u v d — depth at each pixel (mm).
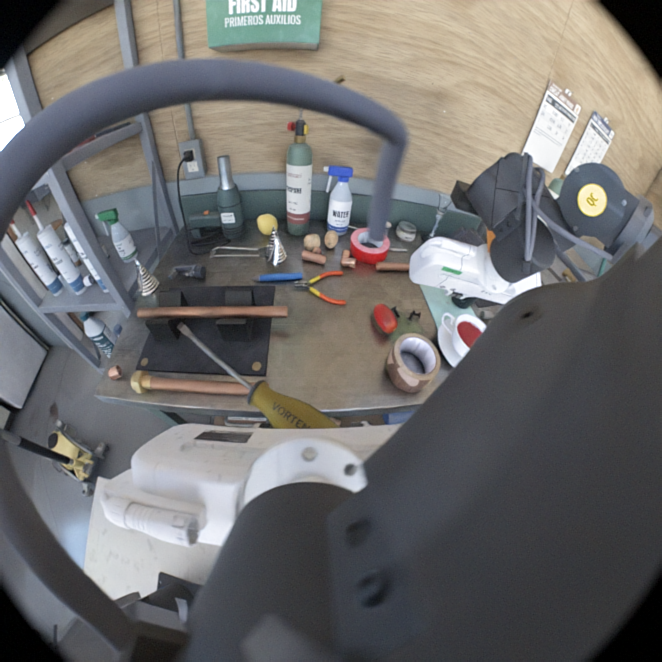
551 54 297
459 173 666
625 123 343
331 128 567
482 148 587
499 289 240
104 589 160
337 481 87
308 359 449
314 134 578
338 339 484
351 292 572
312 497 52
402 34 361
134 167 543
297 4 265
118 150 484
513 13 249
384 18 332
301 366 439
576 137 470
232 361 423
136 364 392
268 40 320
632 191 545
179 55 337
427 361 448
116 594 163
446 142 588
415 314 537
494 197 172
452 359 467
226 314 438
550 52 294
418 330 519
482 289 272
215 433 126
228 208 596
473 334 466
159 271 562
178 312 424
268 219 646
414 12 312
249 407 380
